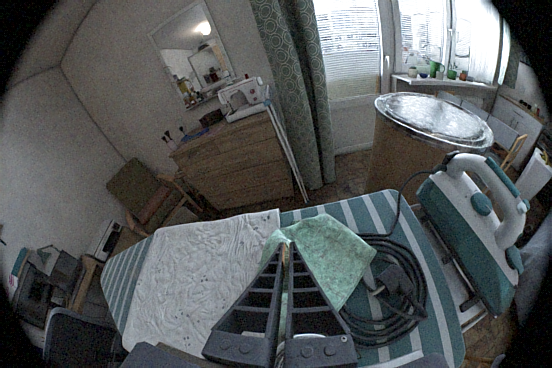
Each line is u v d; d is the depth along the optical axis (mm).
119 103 1020
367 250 195
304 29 555
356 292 175
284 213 316
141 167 1492
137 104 1080
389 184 597
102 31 453
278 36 564
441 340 73
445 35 513
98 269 915
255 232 301
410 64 870
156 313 213
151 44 719
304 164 1257
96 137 1123
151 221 1226
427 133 342
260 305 75
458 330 67
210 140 988
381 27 693
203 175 1238
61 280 424
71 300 392
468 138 256
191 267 280
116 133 1259
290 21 615
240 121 994
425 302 118
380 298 150
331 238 233
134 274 300
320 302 66
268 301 73
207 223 353
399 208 228
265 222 309
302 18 507
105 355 240
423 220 208
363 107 1311
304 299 70
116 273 317
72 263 568
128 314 215
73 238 743
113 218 1279
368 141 1609
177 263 295
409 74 854
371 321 136
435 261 149
